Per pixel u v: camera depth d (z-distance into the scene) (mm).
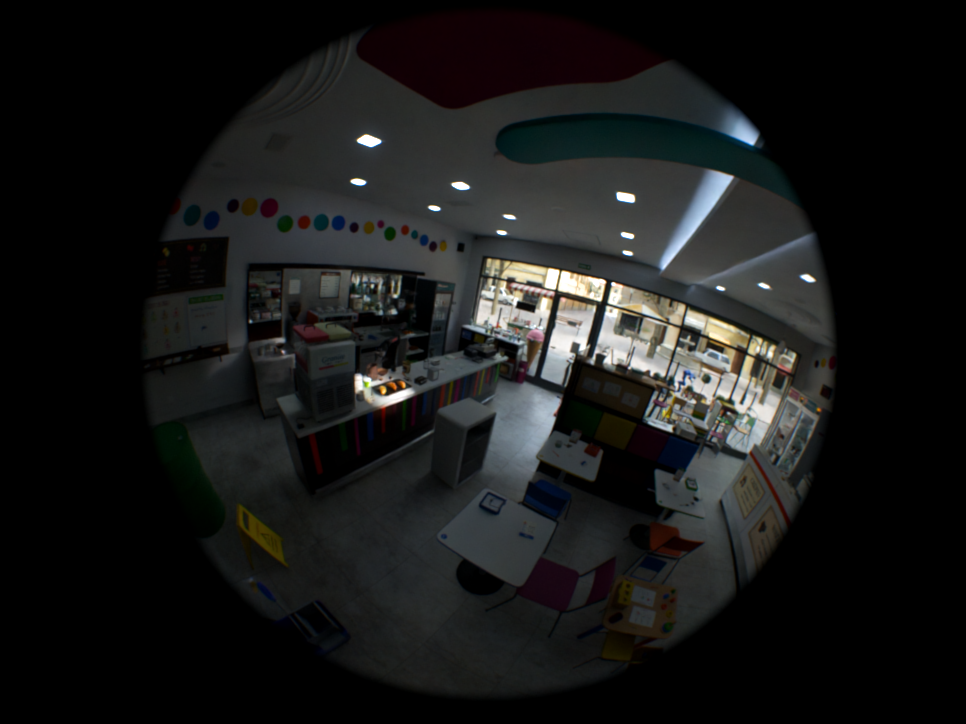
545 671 670
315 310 3306
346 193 2968
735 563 1142
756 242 1022
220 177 1261
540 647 892
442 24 238
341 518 1728
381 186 2698
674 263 2776
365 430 2224
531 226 3979
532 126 782
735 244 1283
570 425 3118
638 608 864
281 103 616
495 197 2794
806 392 2169
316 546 1346
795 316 1850
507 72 467
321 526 1556
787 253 873
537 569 1303
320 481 1827
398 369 3028
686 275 3114
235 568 695
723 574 1107
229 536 913
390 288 4373
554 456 2217
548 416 4518
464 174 2167
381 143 1500
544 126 771
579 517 2291
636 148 759
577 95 733
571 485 2793
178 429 843
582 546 1902
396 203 3598
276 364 2543
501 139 905
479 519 1415
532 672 670
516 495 2553
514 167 1829
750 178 493
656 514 2222
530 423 4175
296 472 1955
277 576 894
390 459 2672
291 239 2613
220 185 1326
